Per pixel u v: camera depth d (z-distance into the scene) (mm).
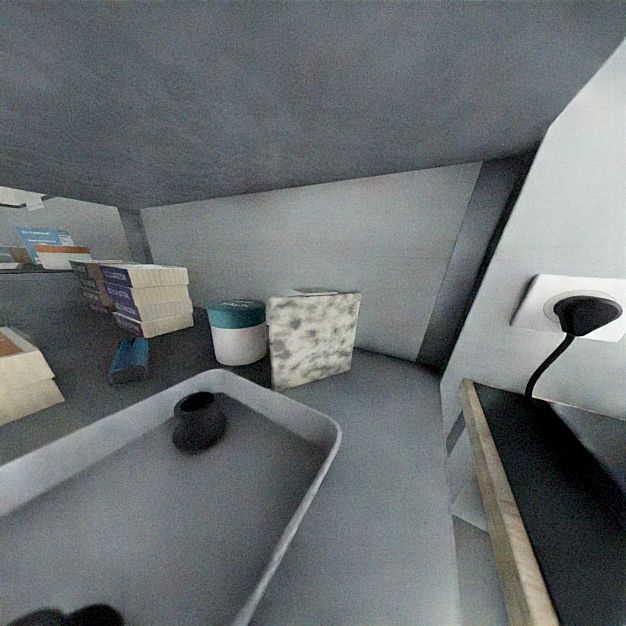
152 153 222
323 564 100
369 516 120
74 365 257
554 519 127
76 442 133
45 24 97
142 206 500
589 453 151
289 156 214
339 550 105
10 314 452
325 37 97
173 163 245
